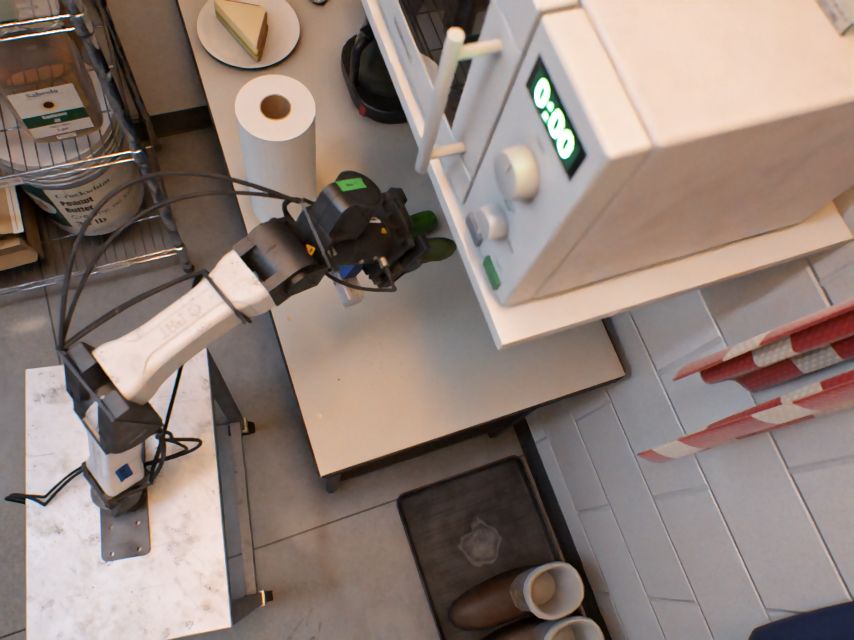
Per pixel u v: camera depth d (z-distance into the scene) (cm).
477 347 120.6
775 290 86.7
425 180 130.3
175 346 69.9
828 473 86.7
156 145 205.6
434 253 94.0
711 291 98.5
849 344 72.9
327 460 110.4
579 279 62.2
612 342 124.7
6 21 112.3
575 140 42.4
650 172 43.5
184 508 108.3
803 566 96.0
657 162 42.4
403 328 119.8
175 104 199.6
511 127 50.5
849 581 88.4
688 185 48.3
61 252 193.6
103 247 67.5
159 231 199.8
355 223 75.2
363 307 120.0
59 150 146.8
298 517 179.2
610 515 151.8
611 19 42.7
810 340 71.3
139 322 190.2
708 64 42.6
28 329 185.2
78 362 68.5
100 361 69.0
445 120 63.3
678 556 128.3
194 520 107.9
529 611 168.0
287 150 99.1
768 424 75.7
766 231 71.5
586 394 146.5
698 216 56.3
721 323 98.4
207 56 132.4
